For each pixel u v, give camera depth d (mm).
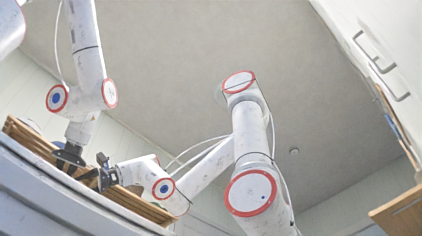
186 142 2887
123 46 2244
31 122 1710
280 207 567
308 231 3435
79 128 782
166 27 2149
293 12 2059
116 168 868
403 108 796
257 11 2064
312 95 2522
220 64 2345
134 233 318
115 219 323
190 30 2165
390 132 2804
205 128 2770
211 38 2205
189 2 2028
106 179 840
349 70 2352
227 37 2198
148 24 2132
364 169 3173
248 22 2119
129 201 2050
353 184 3350
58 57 2293
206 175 916
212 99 2560
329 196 3492
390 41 404
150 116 2686
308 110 2626
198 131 2794
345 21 798
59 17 2069
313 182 3296
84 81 676
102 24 2122
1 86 1876
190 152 2975
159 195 820
